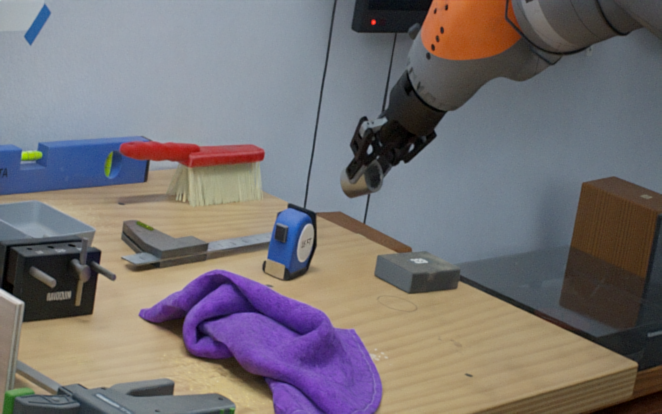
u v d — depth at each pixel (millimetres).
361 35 3051
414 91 2581
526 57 2513
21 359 1941
